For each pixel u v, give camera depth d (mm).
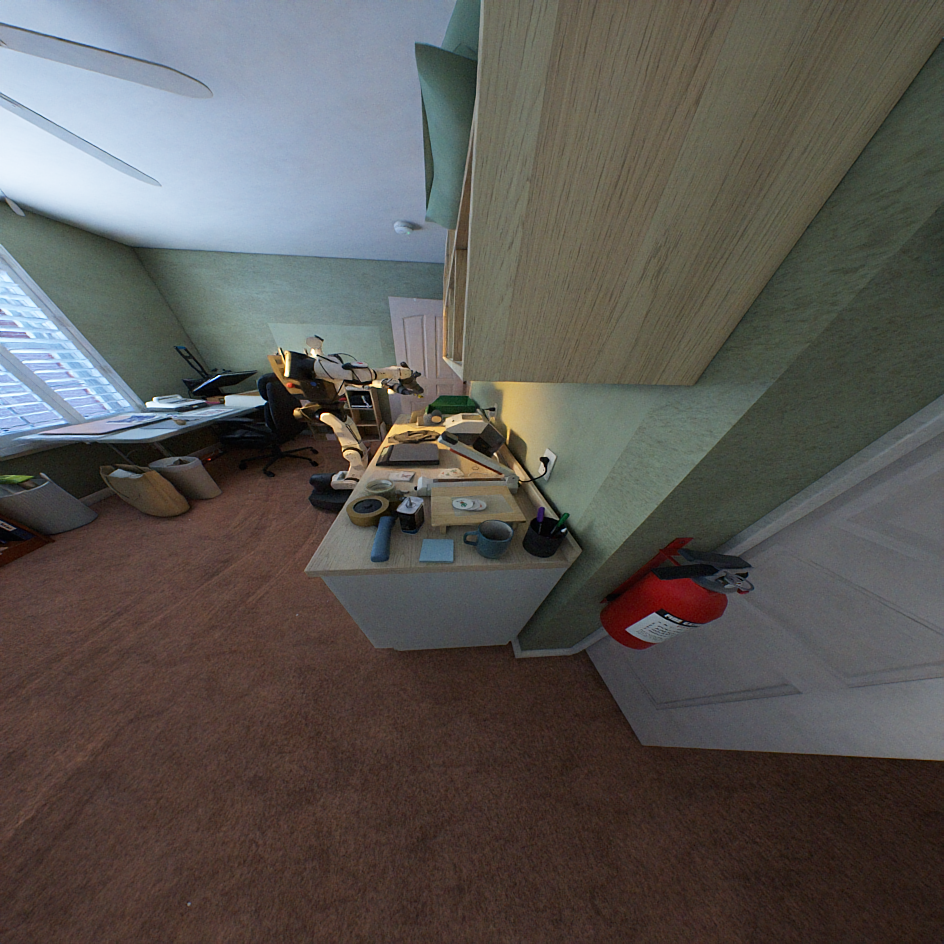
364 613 694
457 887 567
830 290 197
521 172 178
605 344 262
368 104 857
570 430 587
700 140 172
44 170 1231
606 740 790
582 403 537
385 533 560
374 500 674
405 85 793
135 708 832
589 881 577
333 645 1024
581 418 541
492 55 146
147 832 621
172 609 1147
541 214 193
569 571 599
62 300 1756
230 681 905
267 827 631
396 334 2541
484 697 881
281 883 566
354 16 632
